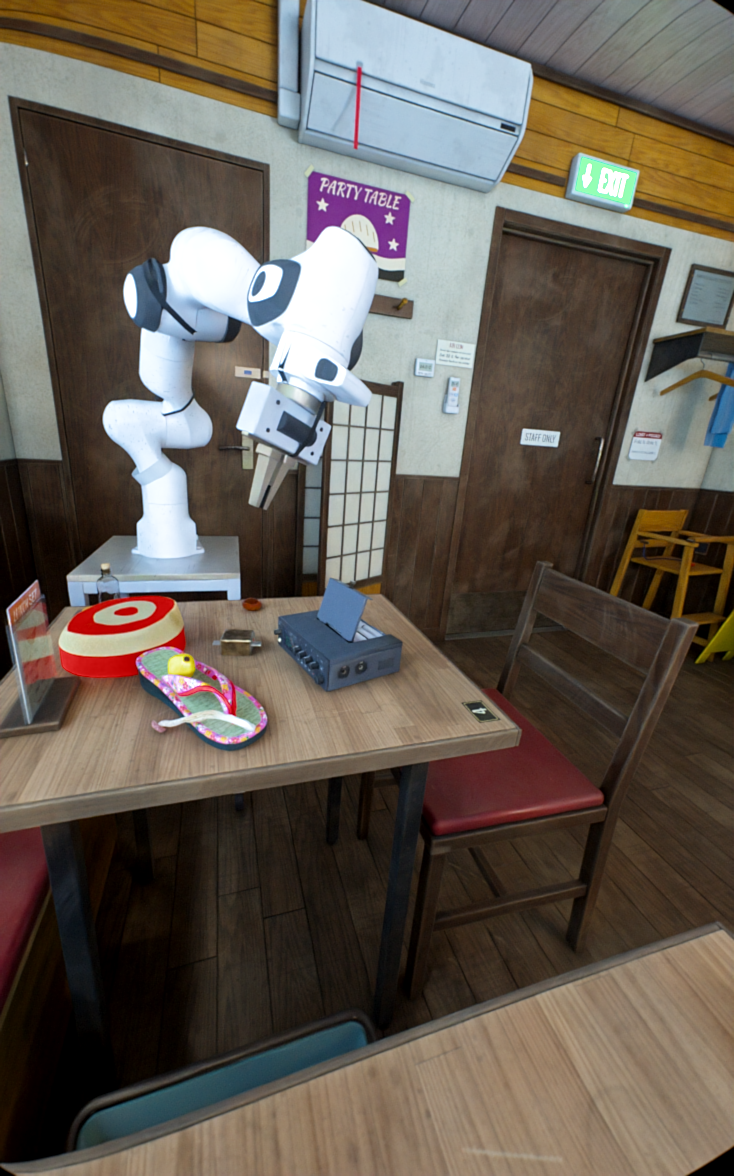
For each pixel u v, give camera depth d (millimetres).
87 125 1421
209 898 1031
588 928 951
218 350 1712
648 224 2055
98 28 1361
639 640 817
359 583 2031
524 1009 295
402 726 581
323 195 1648
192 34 1422
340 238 487
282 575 2080
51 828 502
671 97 1833
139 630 661
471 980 908
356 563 1983
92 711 568
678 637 745
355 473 1839
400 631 875
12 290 1486
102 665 640
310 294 495
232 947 937
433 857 752
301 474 1911
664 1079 268
